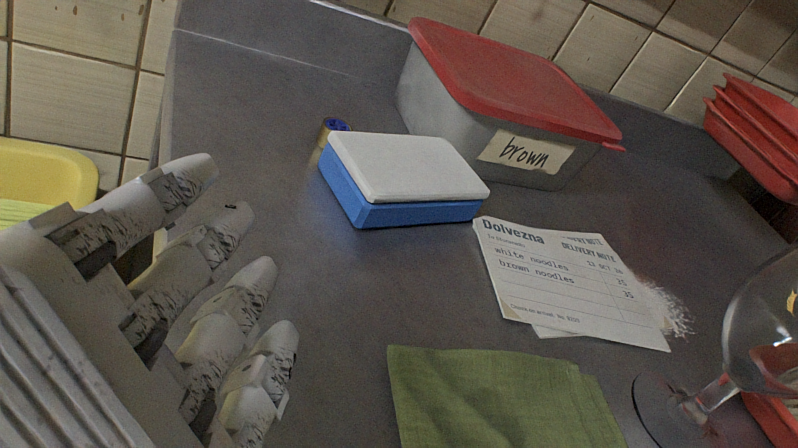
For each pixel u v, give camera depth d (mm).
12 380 70
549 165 498
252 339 159
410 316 334
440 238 405
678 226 612
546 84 520
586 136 473
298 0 477
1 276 76
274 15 480
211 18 468
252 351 170
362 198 362
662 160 748
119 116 532
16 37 459
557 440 304
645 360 402
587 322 398
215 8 463
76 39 474
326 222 365
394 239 382
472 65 470
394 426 273
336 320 308
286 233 341
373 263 355
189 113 389
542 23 584
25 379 72
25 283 79
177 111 384
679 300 489
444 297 360
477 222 434
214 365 135
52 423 74
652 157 738
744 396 407
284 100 455
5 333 72
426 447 262
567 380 341
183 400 118
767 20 658
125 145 557
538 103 470
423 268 372
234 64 464
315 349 287
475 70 464
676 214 635
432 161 416
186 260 145
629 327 416
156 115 542
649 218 594
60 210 106
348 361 291
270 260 195
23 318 76
